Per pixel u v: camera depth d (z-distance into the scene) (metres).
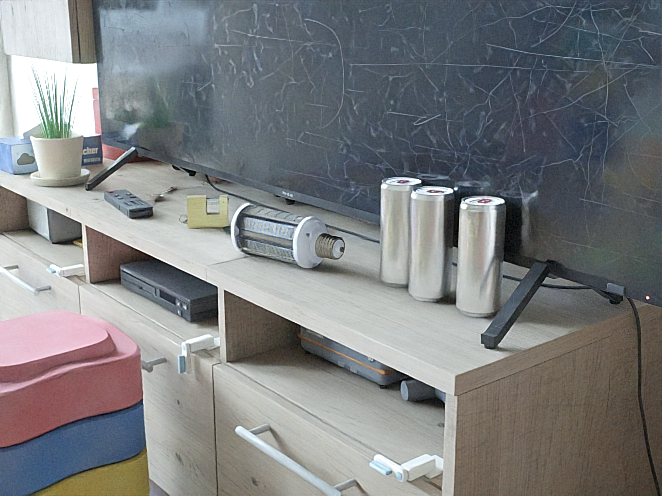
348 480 1.135
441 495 1.026
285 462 1.181
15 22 2.223
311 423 1.198
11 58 3.266
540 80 1.048
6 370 1.304
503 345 1.036
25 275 2.002
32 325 1.467
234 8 1.522
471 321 1.112
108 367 1.367
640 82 0.947
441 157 1.197
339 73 1.333
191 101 1.687
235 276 1.289
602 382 1.143
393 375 1.289
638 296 0.994
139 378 1.424
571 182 1.038
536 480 1.095
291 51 1.417
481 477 1.022
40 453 1.318
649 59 0.934
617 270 1.009
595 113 0.997
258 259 1.371
